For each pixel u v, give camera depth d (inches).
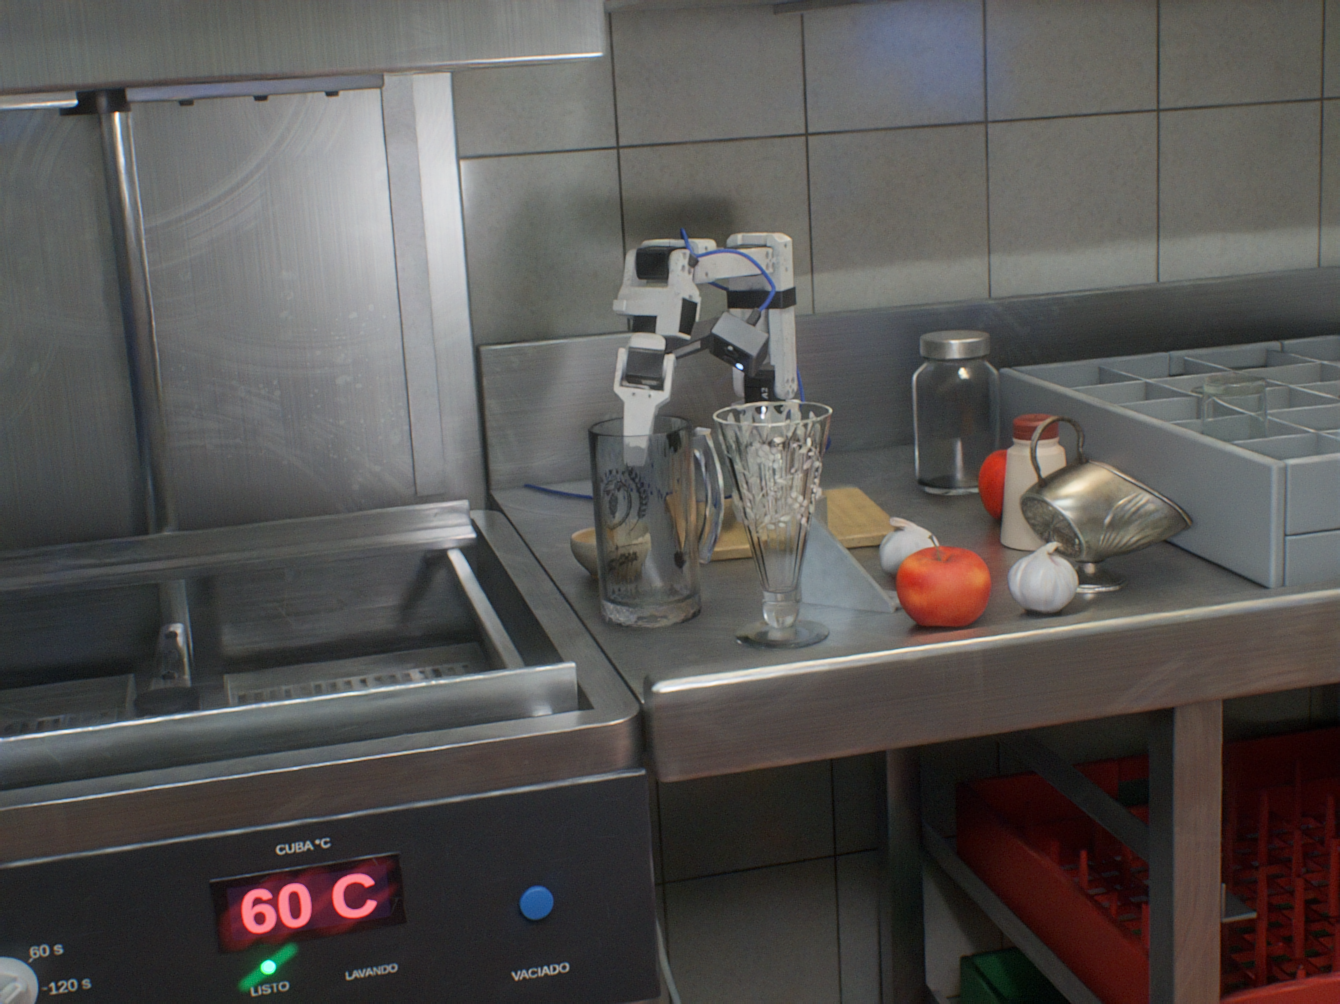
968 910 84.55
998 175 77.88
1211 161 80.16
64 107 52.41
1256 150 80.58
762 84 74.64
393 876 46.32
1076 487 54.99
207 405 68.05
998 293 78.93
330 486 69.75
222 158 66.47
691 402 75.63
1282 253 81.88
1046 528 56.13
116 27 41.03
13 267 65.46
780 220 75.94
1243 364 74.84
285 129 66.80
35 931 44.42
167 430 67.87
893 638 52.58
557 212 73.62
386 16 42.40
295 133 66.91
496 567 64.83
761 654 51.85
